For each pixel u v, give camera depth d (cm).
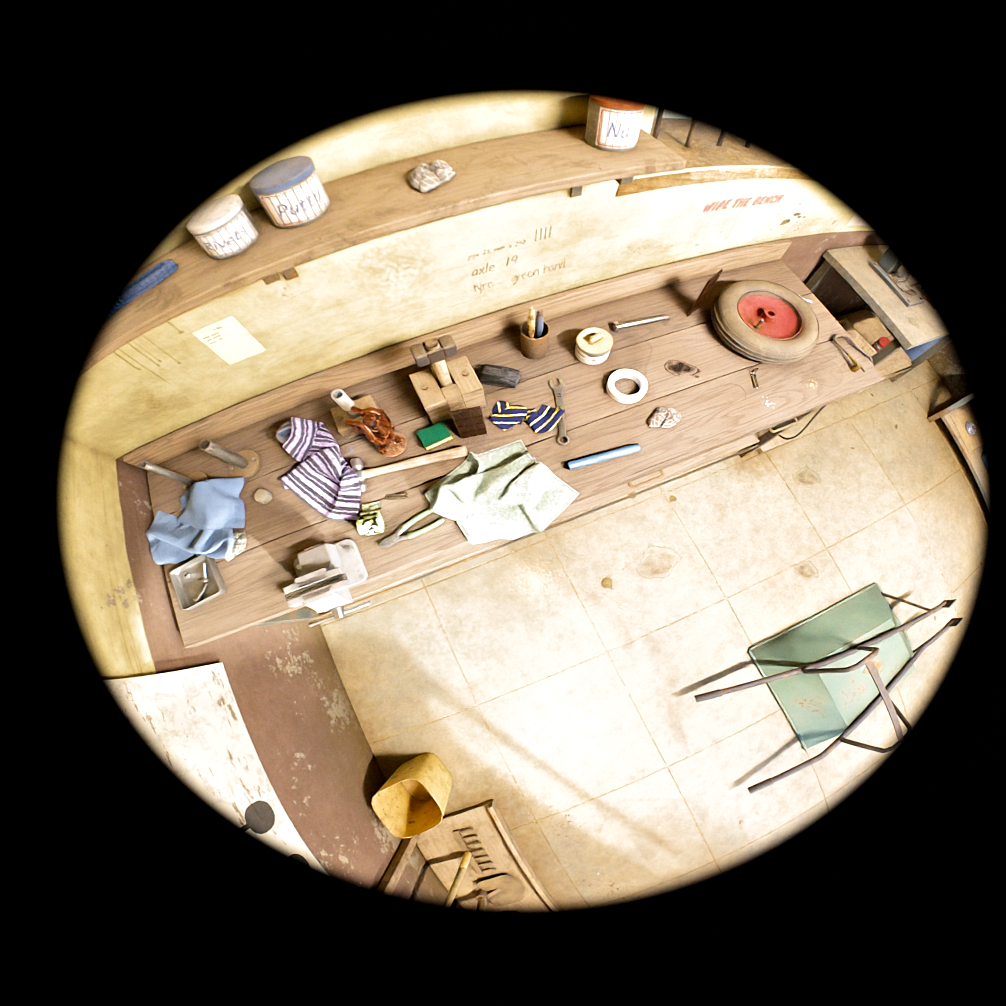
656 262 115.0
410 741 163.9
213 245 50.6
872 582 181.5
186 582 98.6
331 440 108.1
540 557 186.2
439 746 163.4
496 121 58.9
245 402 103.8
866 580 181.9
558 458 108.4
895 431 204.8
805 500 193.5
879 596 170.4
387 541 100.8
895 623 159.4
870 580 181.8
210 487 98.9
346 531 102.9
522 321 117.1
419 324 105.0
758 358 113.2
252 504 105.0
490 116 57.5
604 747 163.1
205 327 76.9
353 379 112.4
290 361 98.2
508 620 178.4
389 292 90.4
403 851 131.1
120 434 92.3
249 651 123.1
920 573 182.2
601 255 104.3
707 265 121.2
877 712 163.6
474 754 162.5
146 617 89.3
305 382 105.3
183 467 108.2
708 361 117.0
